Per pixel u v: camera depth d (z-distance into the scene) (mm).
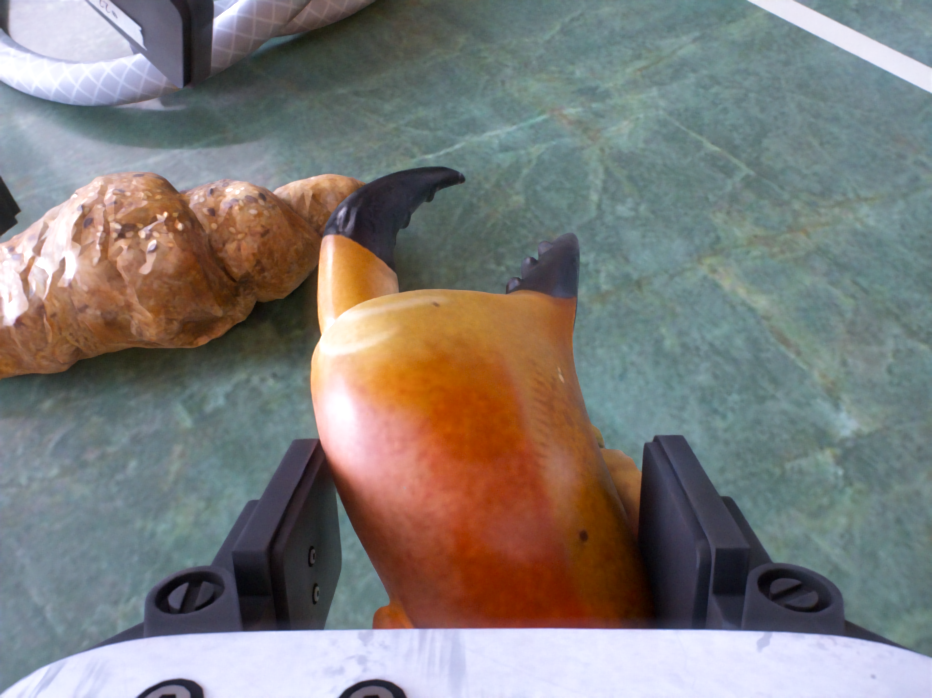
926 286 257
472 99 307
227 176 292
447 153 294
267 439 238
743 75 308
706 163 286
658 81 308
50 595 217
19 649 211
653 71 311
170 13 137
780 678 65
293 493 121
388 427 126
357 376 130
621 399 241
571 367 155
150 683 66
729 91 304
